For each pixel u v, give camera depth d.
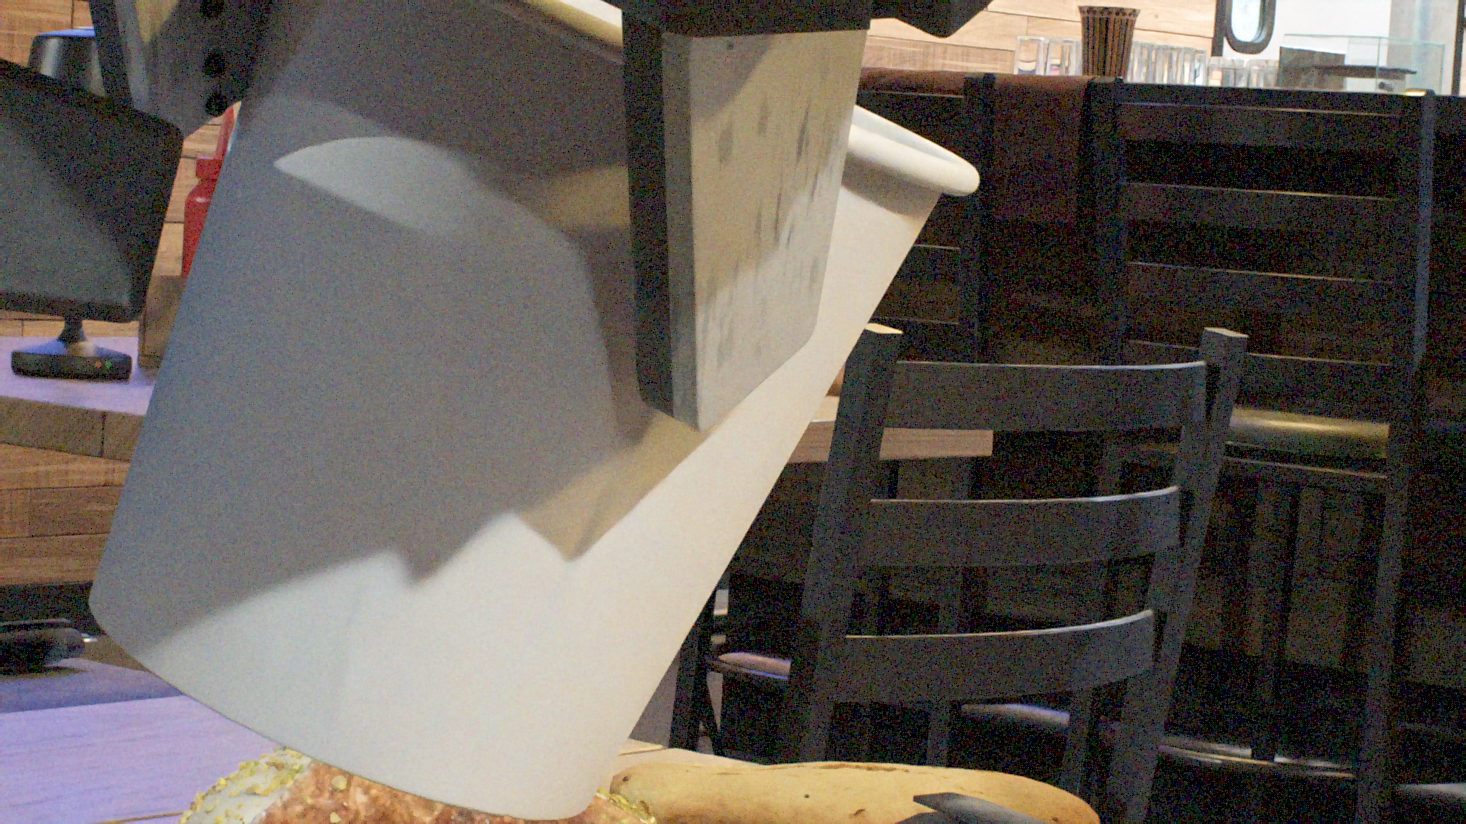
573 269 0.367
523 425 0.371
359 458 0.373
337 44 0.374
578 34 0.359
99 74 2.570
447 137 0.366
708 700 5.620
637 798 0.961
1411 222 4.220
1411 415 4.257
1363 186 4.871
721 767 0.988
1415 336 4.241
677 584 0.390
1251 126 4.290
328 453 0.374
